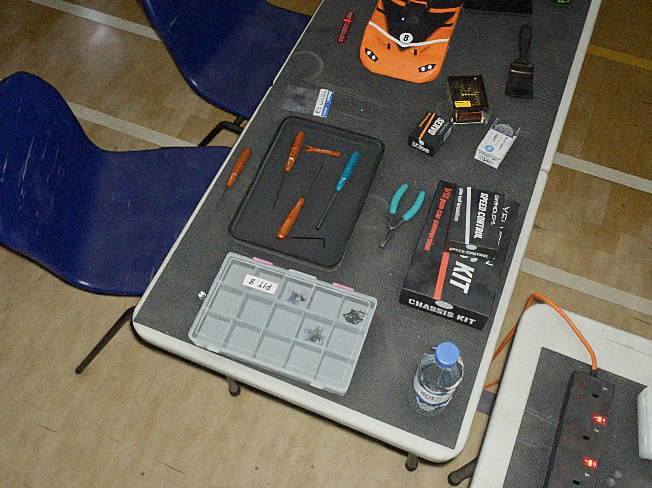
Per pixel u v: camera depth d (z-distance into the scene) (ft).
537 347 3.599
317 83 4.560
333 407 3.451
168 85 7.822
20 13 8.472
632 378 3.506
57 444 5.757
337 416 3.438
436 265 3.616
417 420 3.398
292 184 4.118
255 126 4.377
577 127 7.423
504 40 4.741
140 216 5.204
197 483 5.579
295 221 3.983
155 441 5.758
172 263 3.873
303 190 4.095
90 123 7.550
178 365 6.099
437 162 4.211
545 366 3.531
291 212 3.953
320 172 4.161
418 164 4.206
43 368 6.102
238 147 4.290
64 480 5.606
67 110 4.960
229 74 5.933
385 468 5.619
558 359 3.549
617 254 6.613
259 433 5.780
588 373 3.509
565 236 6.724
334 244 3.900
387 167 4.197
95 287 4.856
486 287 3.545
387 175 4.166
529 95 4.427
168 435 5.782
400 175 4.165
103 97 7.743
